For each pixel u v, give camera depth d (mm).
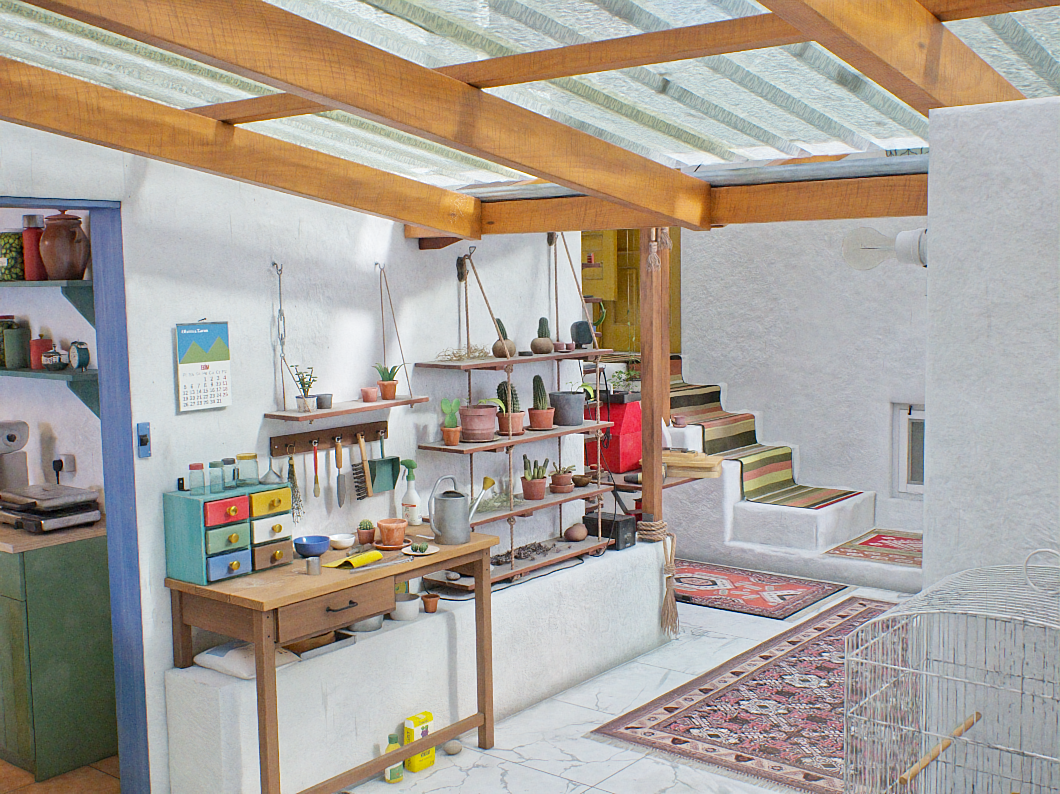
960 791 1552
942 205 1498
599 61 2662
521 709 4868
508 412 4855
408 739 4280
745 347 8036
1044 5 2113
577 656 5155
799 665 5347
